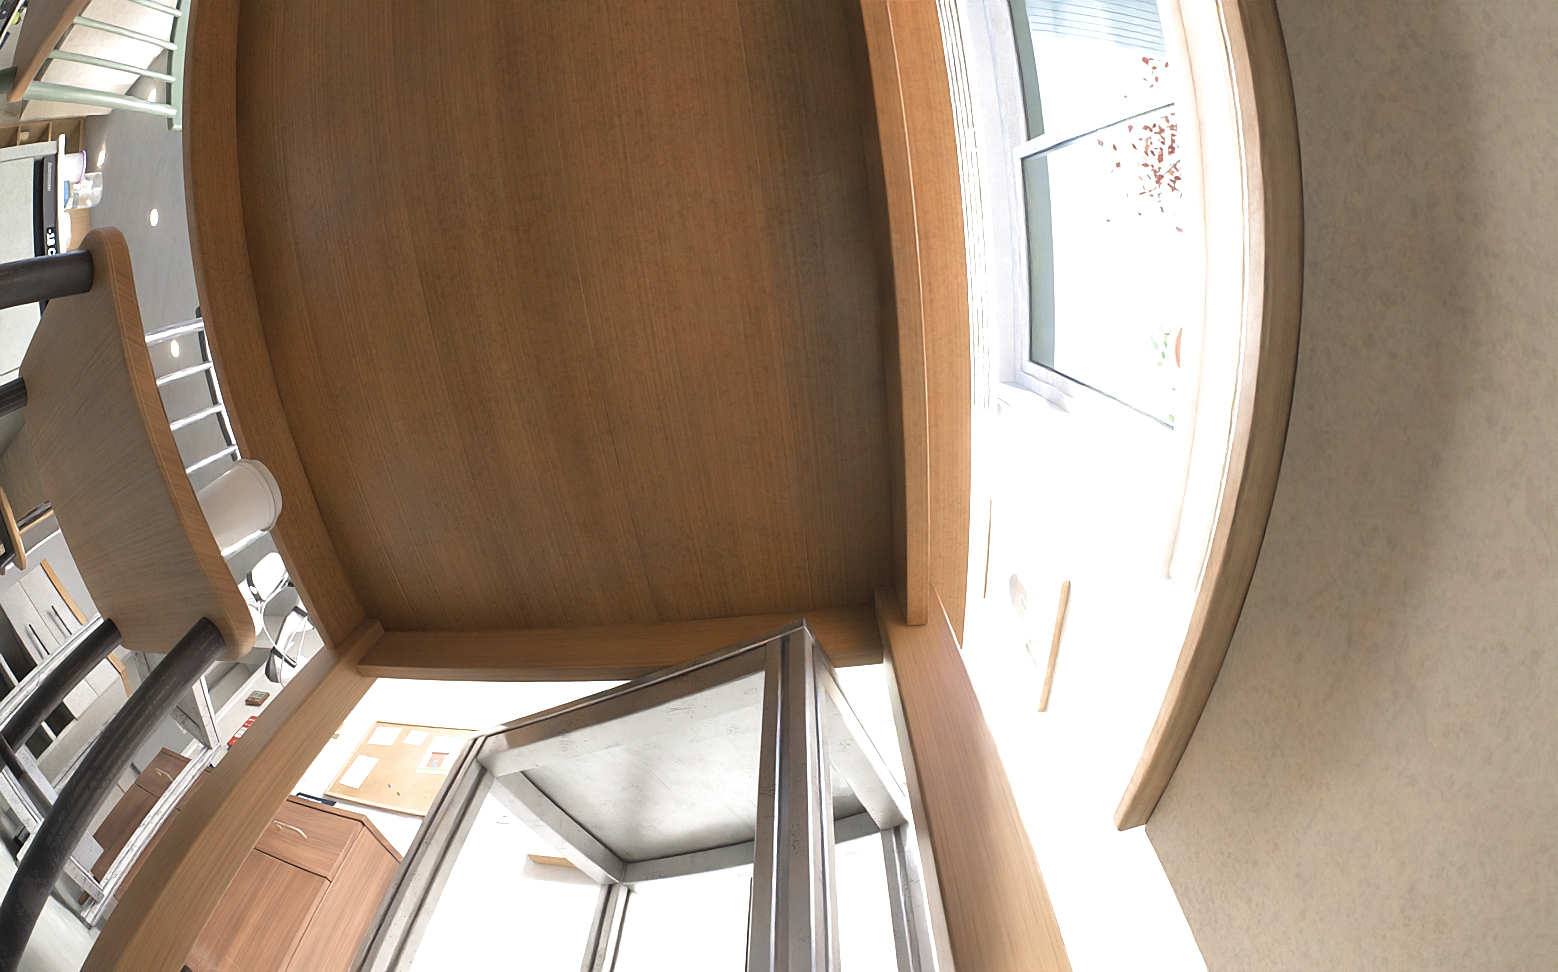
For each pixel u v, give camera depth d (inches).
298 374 19.72
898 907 18.82
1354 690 6.67
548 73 15.07
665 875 25.26
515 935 45.98
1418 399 5.02
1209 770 11.41
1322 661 7.69
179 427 19.52
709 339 19.43
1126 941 33.69
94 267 6.77
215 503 14.16
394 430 20.96
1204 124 20.06
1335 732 7.04
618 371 19.95
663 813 24.60
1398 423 5.56
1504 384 3.11
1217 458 26.22
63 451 9.23
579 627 24.93
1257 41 5.41
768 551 23.08
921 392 16.97
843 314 18.96
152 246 71.05
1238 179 19.40
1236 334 22.99
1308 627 8.20
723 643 22.78
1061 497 50.96
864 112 15.04
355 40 13.38
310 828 39.59
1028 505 60.24
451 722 79.31
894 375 17.81
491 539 23.16
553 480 21.88
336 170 15.92
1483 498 3.78
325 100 14.43
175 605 11.73
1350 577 7.01
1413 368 5.02
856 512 22.25
